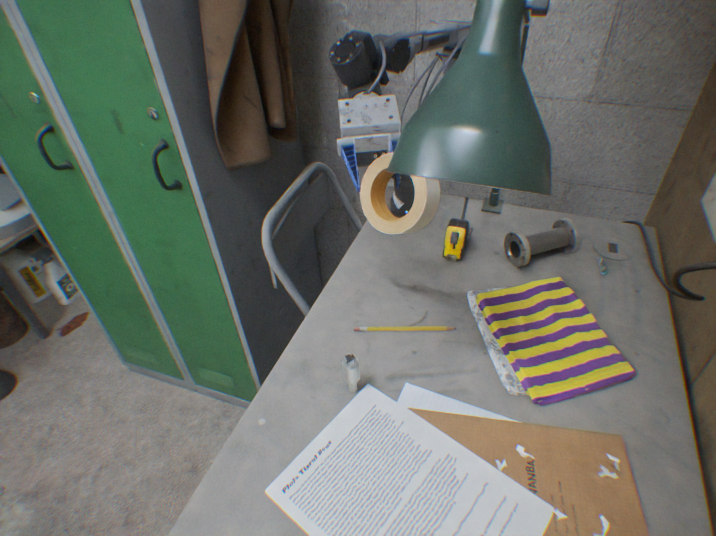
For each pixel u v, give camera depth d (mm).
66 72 856
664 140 1005
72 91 881
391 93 1154
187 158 887
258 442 634
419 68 1091
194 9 819
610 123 1021
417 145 408
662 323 775
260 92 966
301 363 736
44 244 1957
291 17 1121
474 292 826
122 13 735
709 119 850
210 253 1050
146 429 1488
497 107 389
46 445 1456
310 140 1327
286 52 966
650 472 584
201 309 1217
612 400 666
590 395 673
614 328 770
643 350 733
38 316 1904
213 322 1237
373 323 797
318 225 1526
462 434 627
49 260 1845
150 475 1370
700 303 724
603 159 1075
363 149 741
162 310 1293
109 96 856
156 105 830
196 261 1089
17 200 1598
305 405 676
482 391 684
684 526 535
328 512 559
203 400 1565
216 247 1029
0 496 1337
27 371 1686
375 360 735
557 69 991
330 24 1099
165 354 1464
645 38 903
